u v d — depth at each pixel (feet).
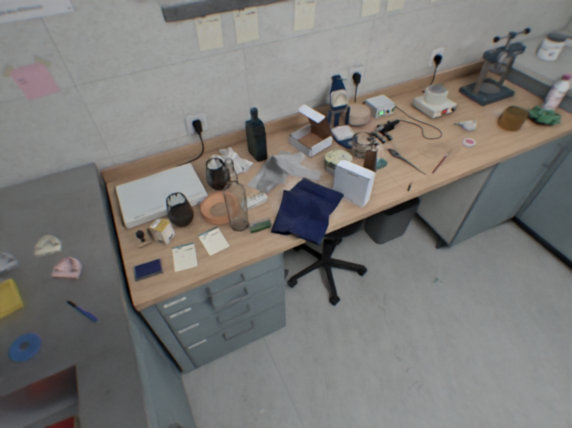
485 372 5.501
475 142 5.034
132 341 2.966
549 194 6.388
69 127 4.030
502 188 5.840
